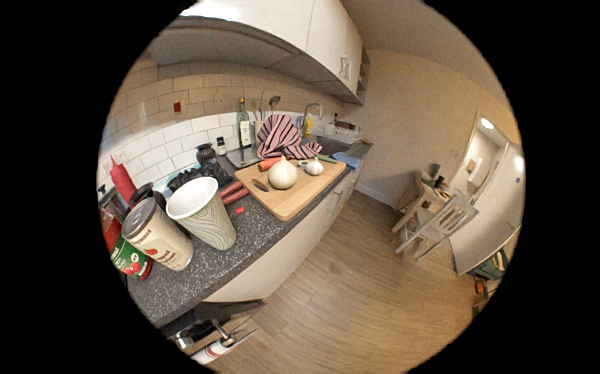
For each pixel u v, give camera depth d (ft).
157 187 0.560
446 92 1.330
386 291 1.774
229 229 0.428
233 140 1.683
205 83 0.751
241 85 1.236
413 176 3.886
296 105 2.498
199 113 0.944
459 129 1.593
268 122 1.413
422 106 2.414
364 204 5.150
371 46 2.002
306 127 2.891
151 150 0.470
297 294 1.877
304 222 1.090
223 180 0.895
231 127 1.531
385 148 4.324
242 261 0.402
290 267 1.598
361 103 3.690
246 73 1.151
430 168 3.188
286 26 0.437
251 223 0.605
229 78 0.997
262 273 0.782
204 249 0.370
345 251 3.075
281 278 1.495
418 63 1.443
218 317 0.208
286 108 2.312
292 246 1.127
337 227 3.905
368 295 1.787
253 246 0.484
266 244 0.533
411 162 3.745
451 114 1.624
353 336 0.822
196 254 0.325
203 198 0.401
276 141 1.359
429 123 2.530
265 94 1.703
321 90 2.901
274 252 0.807
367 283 2.109
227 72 0.902
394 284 1.900
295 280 2.207
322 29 0.687
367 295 1.792
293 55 0.955
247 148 1.654
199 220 0.250
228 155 1.351
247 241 0.499
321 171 1.041
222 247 0.395
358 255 2.938
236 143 1.762
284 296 1.783
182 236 0.291
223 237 0.380
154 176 0.598
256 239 0.523
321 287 2.088
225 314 0.284
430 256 2.354
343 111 4.737
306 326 1.145
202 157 0.968
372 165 5.078
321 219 1.711
